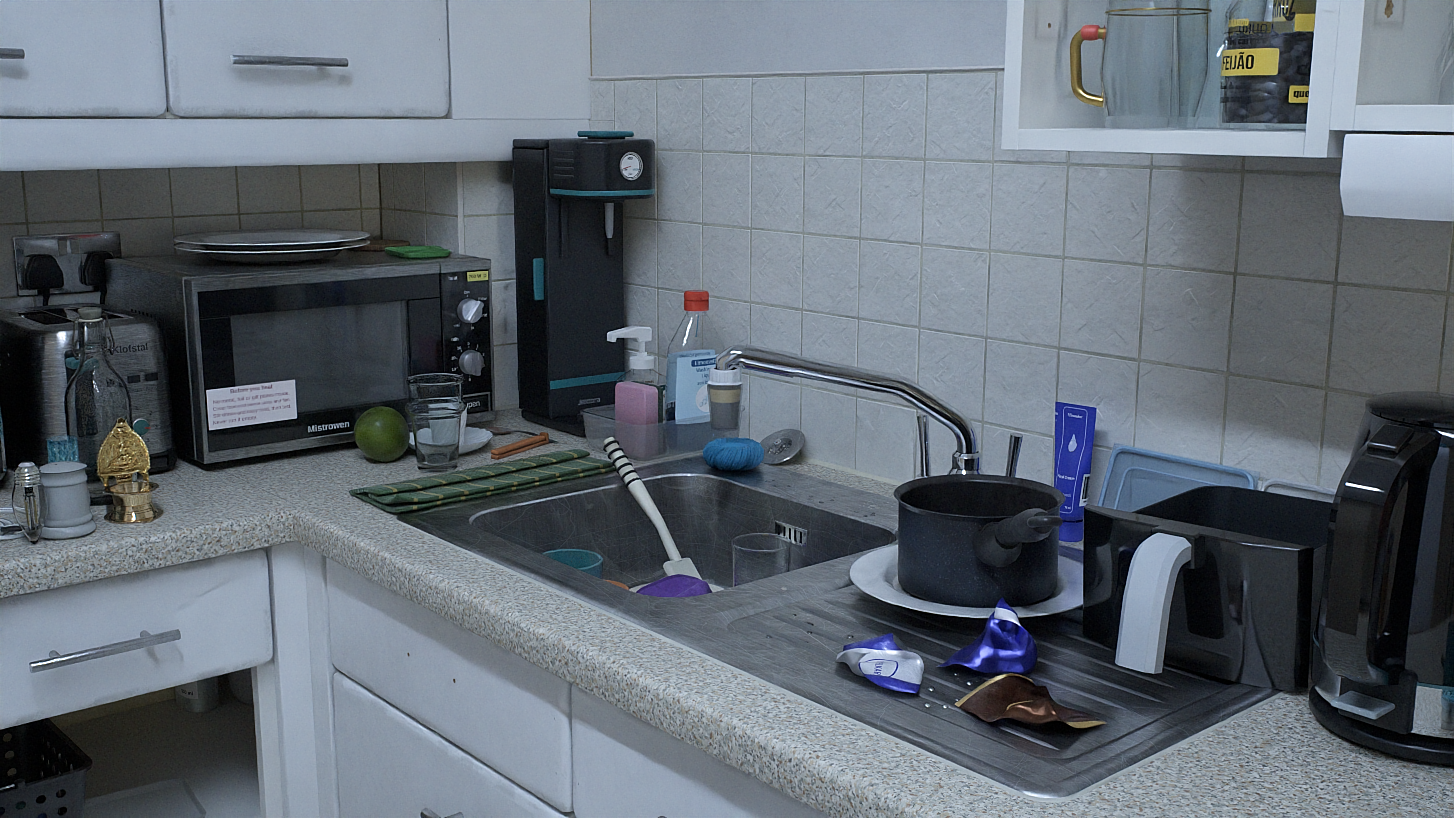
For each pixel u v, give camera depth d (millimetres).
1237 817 961
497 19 2090
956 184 1686
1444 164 981
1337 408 1371
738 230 1988
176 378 1885
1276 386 1415
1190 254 1468
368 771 1672
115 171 2072
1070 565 1439
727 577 1833
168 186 2124
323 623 1714
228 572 1674
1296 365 1397
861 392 1847
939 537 1332
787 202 1907
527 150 2080
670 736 1209
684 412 1965
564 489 1779
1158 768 1032
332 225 2300
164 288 1876
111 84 1754
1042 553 1338
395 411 1912
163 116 1819
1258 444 1437
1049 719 1087
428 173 2220
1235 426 1454
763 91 1914
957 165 1681
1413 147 995
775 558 1765
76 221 2049
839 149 1821
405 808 1610
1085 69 1313
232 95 1852
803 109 1862
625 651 1252
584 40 2192
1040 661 1244
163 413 1841
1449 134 1014
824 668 1226
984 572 1322
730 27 1959
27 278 1999
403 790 1608
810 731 1091
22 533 1577
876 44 1763
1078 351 1588
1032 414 1646
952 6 1667
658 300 2145
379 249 2169
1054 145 1238
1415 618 1023
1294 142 1075
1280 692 1166
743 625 1328
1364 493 975
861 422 1854
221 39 1832
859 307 1831
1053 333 1609
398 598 1557
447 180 2179
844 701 1142
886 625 1329
